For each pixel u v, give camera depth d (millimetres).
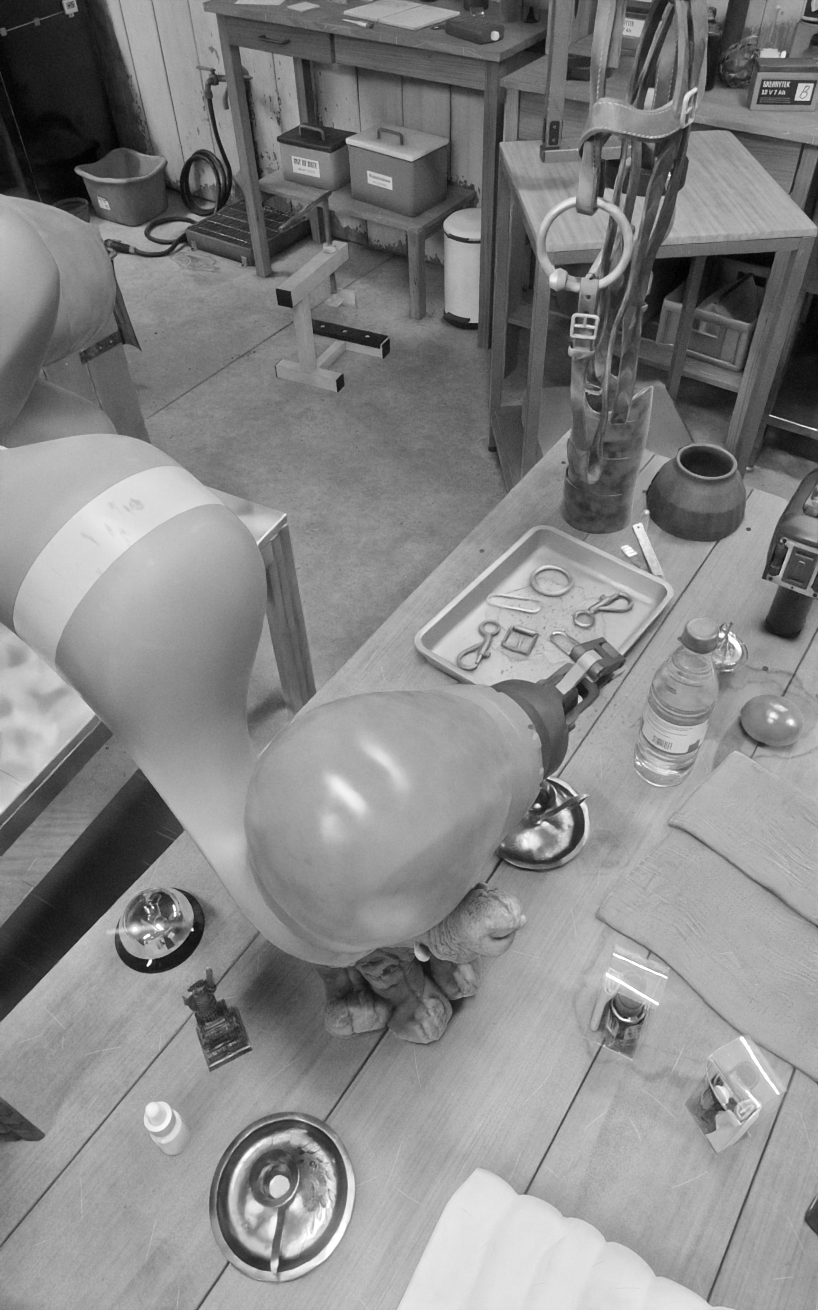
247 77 3358
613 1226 689
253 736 2008
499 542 1227
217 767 525
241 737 546
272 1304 661
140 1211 703
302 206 3736
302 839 415
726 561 1191
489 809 468
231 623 496
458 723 488
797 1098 747
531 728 565
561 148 1823
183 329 3260
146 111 3910
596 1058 773
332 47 2737
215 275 3546
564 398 2444
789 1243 679
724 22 2364
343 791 414
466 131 3110
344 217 3644
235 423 2845
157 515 472
